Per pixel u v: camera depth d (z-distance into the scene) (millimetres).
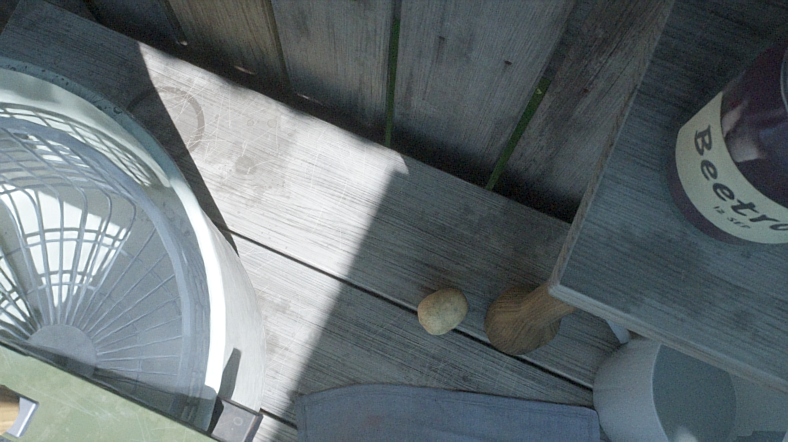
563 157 735
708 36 387
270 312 764
